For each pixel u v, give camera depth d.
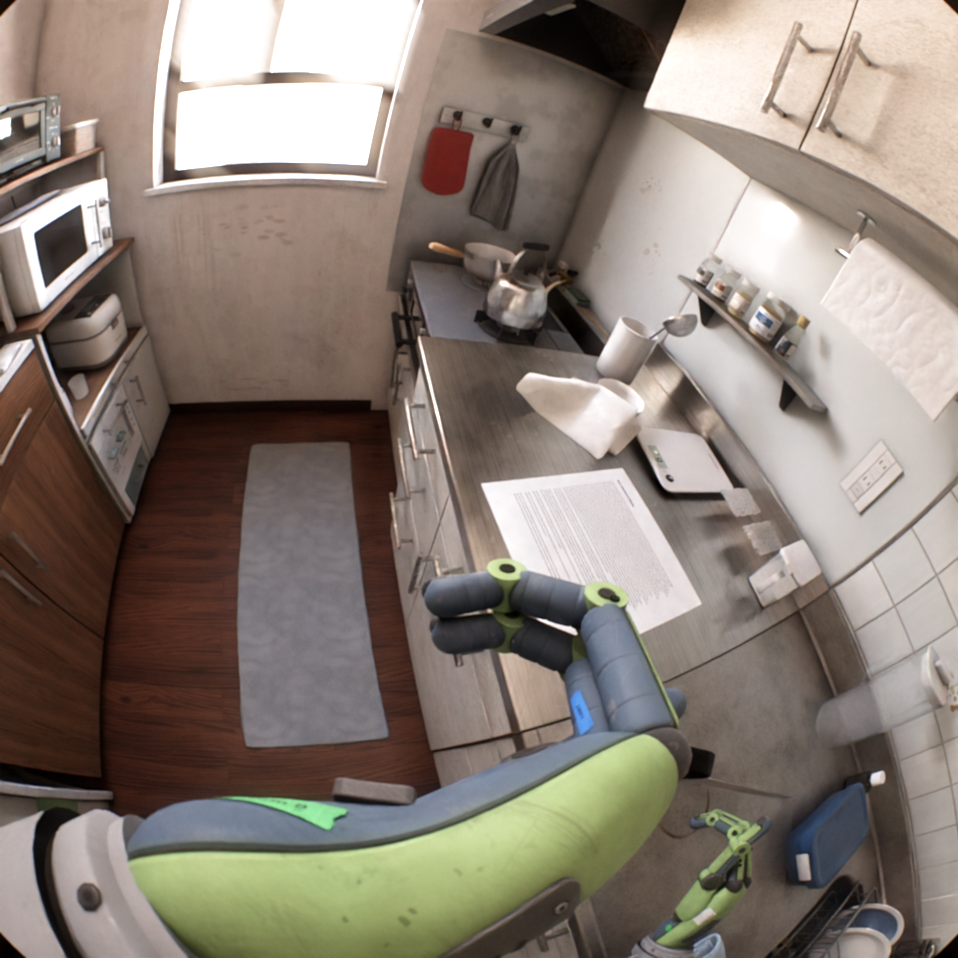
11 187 0.278
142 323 1.124
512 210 1.216
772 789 0.353
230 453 1.486
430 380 0.728
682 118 0.435
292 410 1.729
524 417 0.728
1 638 0.359
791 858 0.259
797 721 0.434
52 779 0.460
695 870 0.273
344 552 1.364
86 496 0.821
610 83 0.884
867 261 0.291
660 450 0.753
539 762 0.060
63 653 0.583
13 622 0.414
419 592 0.937
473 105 0.920
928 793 0.207
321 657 1.102
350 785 0.051
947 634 0.292
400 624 1.255
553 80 0.870
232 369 1.472
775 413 0.680
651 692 0.087
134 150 0.653
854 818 0.259
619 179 1.041
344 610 1.226
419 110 0.904
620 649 0.103
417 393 0.907
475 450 0.639
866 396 0.477
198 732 0.817
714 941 0.185
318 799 0.816
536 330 1.110
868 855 0.234
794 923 0.180
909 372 0.269
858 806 0.273
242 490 1.397
